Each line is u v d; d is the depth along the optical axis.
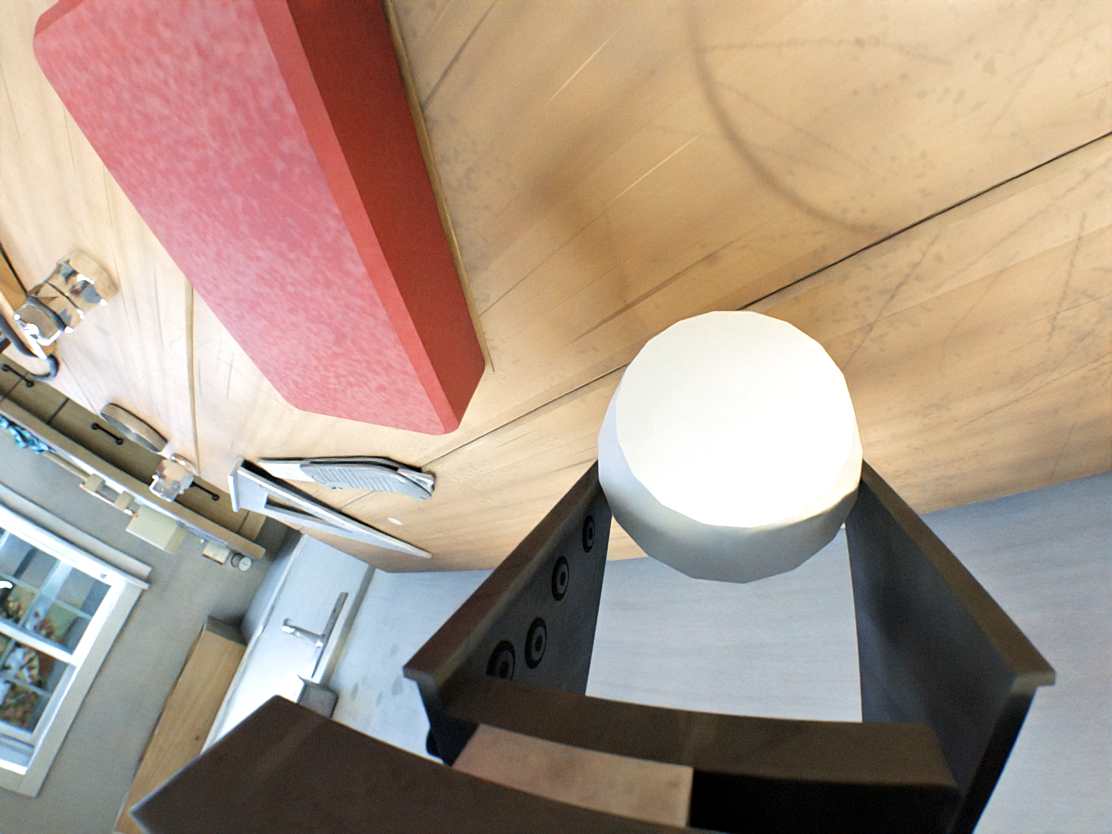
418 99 0.077
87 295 0.143
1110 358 0.078
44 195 0.115
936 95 0.055
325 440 0.229
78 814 0.957
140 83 0.051
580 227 0.094
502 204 0.094
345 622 0.578
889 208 0.072
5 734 0.967
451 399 0.116
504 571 0.064
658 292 0.104
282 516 0.398
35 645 1.129
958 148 0.060
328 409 0.129
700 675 0.198
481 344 0.133
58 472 1.283
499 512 0.249
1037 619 0.111
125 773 1.118
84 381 0.285
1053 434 0.102
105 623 1.251
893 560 0.063
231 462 0.330
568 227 0.095
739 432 0.069
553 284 0.109
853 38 0.053
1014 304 0.078
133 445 1.168
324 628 0.682
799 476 0.067
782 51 0.058
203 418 0.261
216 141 0.059
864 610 0.076
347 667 0.514
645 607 0.248
